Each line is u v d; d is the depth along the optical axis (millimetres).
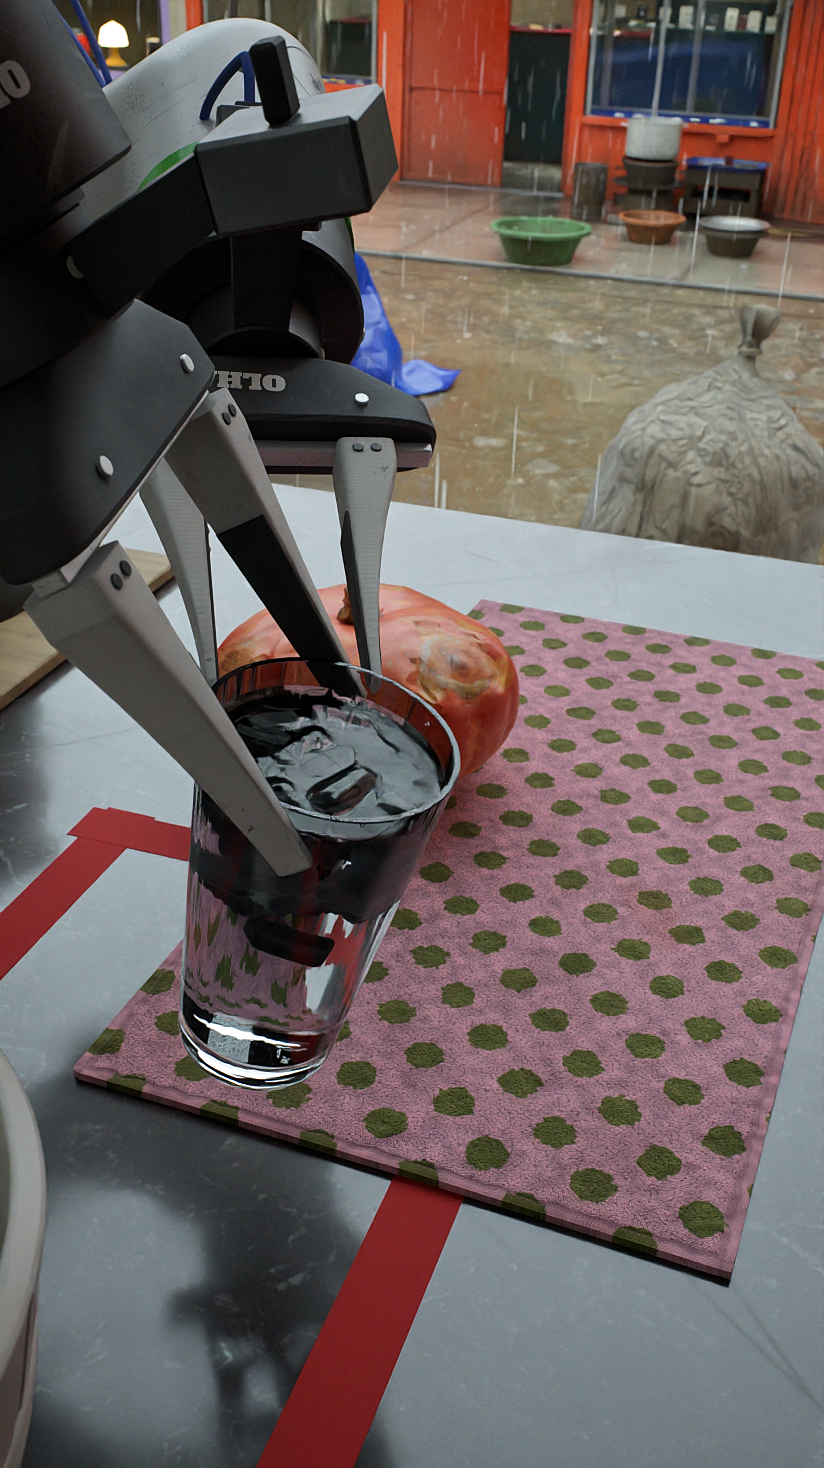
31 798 835
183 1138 605
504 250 5932
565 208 7117
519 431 3975
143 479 423
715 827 822
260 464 485
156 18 10766
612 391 4351
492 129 7458
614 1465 481
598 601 1107
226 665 820
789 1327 532
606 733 915
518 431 3975
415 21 7338
